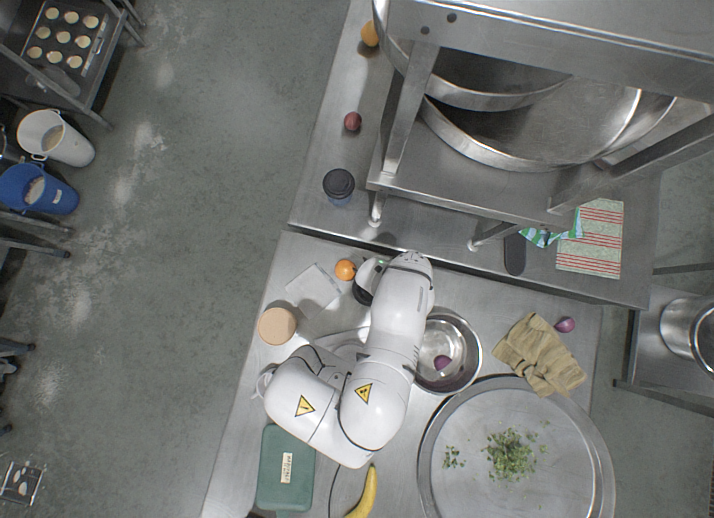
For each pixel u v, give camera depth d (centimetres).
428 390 78.1
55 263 181.3
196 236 183.4
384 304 40.6
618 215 95.7
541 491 81.5
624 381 171.5
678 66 22.9
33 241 183.1
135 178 188.5
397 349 38.5
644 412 169.2
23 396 171.0
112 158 190.3
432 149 58.9
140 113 194.4
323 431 37.6
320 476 82.3
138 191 187.3
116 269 180.7
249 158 190.1
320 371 56.9
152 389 171.4
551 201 56.7
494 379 83.1
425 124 59.6
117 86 197.0
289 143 191.4
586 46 23.1
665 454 166.3
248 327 176.0
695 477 164.7
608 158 92.5
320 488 81.9
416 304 40.5
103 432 168.3
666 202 185.7
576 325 87.6
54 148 165.0
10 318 176.9
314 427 37.6
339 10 204.4
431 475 82.0
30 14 179.3
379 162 58.5
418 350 41.4
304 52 200.1
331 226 95.8
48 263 181.3
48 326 176.2
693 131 33.2
